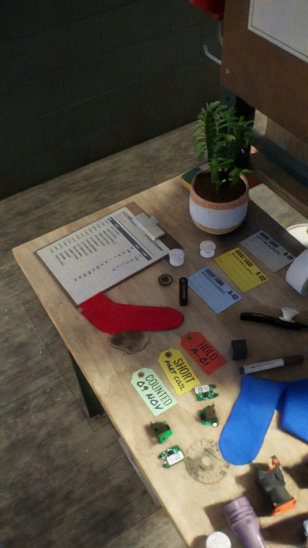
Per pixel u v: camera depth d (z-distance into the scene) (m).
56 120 2.678
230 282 1.227
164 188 1.466
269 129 1.558
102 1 2.396
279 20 1.082
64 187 2.857
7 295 2.367
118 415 1.018
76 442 1.889
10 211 2.749
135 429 0.997
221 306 1.179
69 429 1.924
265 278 1.227
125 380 1.069
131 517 1.709
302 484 0.914
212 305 1.183
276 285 1.213
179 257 1.254
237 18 1.196
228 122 1.133
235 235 1.328
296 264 1.133
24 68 2.404
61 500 1.757
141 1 2.501
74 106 2.681
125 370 1.084
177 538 1.660
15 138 2.618
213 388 1.046
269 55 1.155
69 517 1.719
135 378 1.069
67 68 2.521
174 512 0.894
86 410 1.953
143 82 2.816
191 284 1.227
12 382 2.067
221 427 0.991
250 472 0.932
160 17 2.613
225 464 0.942
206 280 1.232
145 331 1.147
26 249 1.334
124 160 2.990
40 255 1.312
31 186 2.867
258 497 0.903
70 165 2.917
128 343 1.128
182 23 2.705
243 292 1.203
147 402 1.033
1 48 2.288
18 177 2.782
